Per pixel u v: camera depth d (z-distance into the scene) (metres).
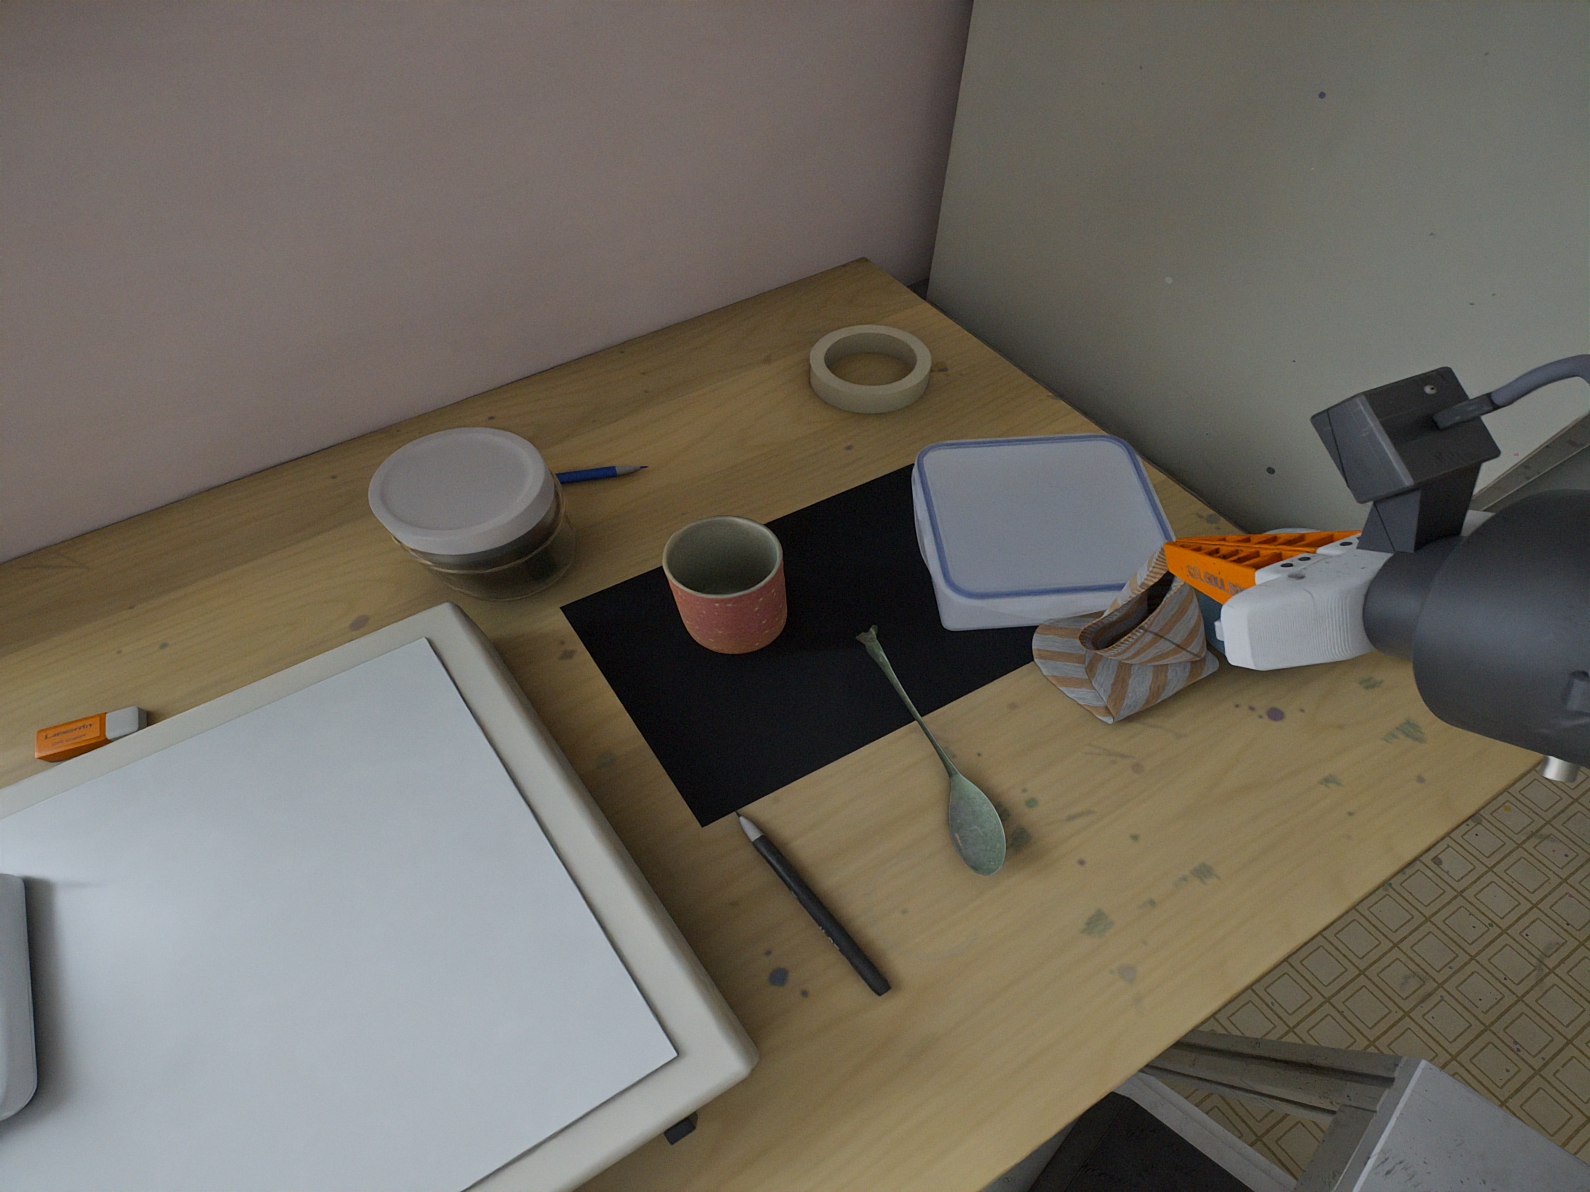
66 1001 0.362
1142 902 0.445
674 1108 0.341
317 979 0.367
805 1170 0.378
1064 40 0.528
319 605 0.554
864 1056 0.404
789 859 0.458
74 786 0.420
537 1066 0.348
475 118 0.504
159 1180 0.325
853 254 0.773
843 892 0.448
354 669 0.456
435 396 0.657
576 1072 0.346
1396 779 0.484
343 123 0.470
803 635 0.541
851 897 0.447
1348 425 0.275
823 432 0.646
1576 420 0.420
